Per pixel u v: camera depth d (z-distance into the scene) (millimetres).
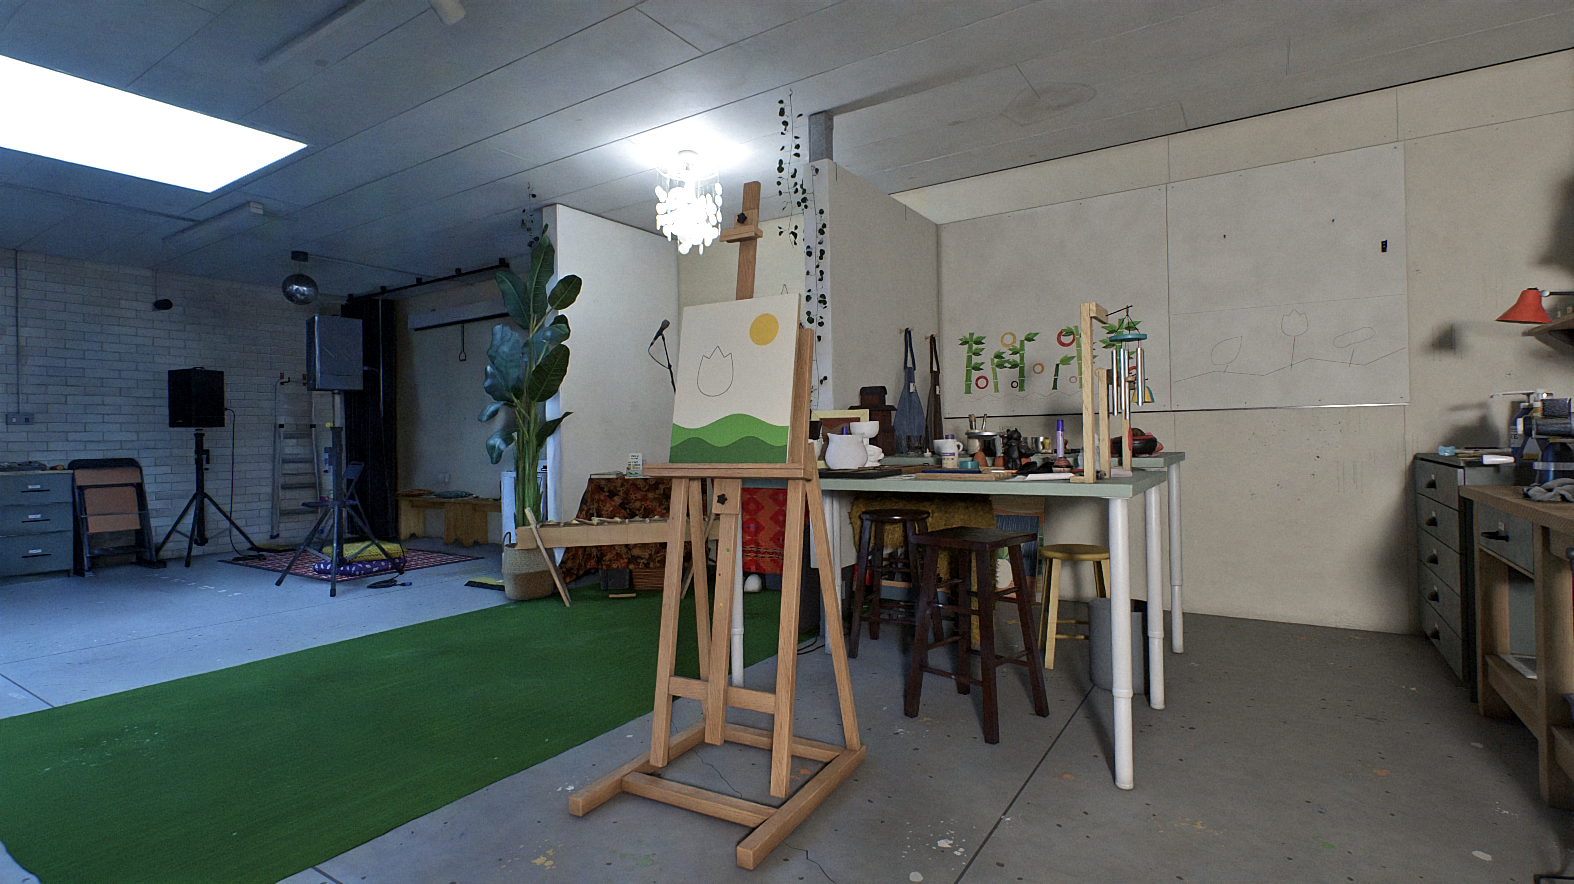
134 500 6138
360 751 2337
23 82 3876
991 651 2351
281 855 1751
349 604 4518
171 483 6568
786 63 3122
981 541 2356
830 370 3523
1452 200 3338
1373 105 3488
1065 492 2064
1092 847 1726
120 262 6225
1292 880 1586
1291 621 3675
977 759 2204
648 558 4735
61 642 3752
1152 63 3182
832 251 3547
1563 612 1852
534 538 4311
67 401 6012
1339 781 2024
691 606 4269
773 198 4882
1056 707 2607
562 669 3137
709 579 5076
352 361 5074
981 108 3591
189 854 1763
